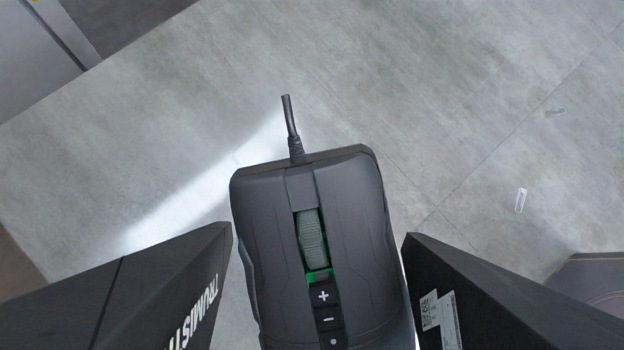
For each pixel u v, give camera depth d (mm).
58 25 692
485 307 76
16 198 348
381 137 414
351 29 440
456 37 459
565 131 450
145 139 377
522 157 433
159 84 392
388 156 410
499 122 440
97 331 51
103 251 348
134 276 72
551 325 62
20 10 616
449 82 442
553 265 408
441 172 414
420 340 113
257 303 125
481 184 418
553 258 410
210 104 395
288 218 114
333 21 439
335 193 113
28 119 366
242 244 121
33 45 680
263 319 125
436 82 440
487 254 400
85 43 772
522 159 432
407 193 403
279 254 115
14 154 356
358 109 418
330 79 422
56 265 340
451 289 93
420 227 396
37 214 347
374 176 118
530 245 409
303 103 410
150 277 72
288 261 115
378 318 119
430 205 404
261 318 126
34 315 54
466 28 464
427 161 415
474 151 426
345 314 117
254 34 421
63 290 64
